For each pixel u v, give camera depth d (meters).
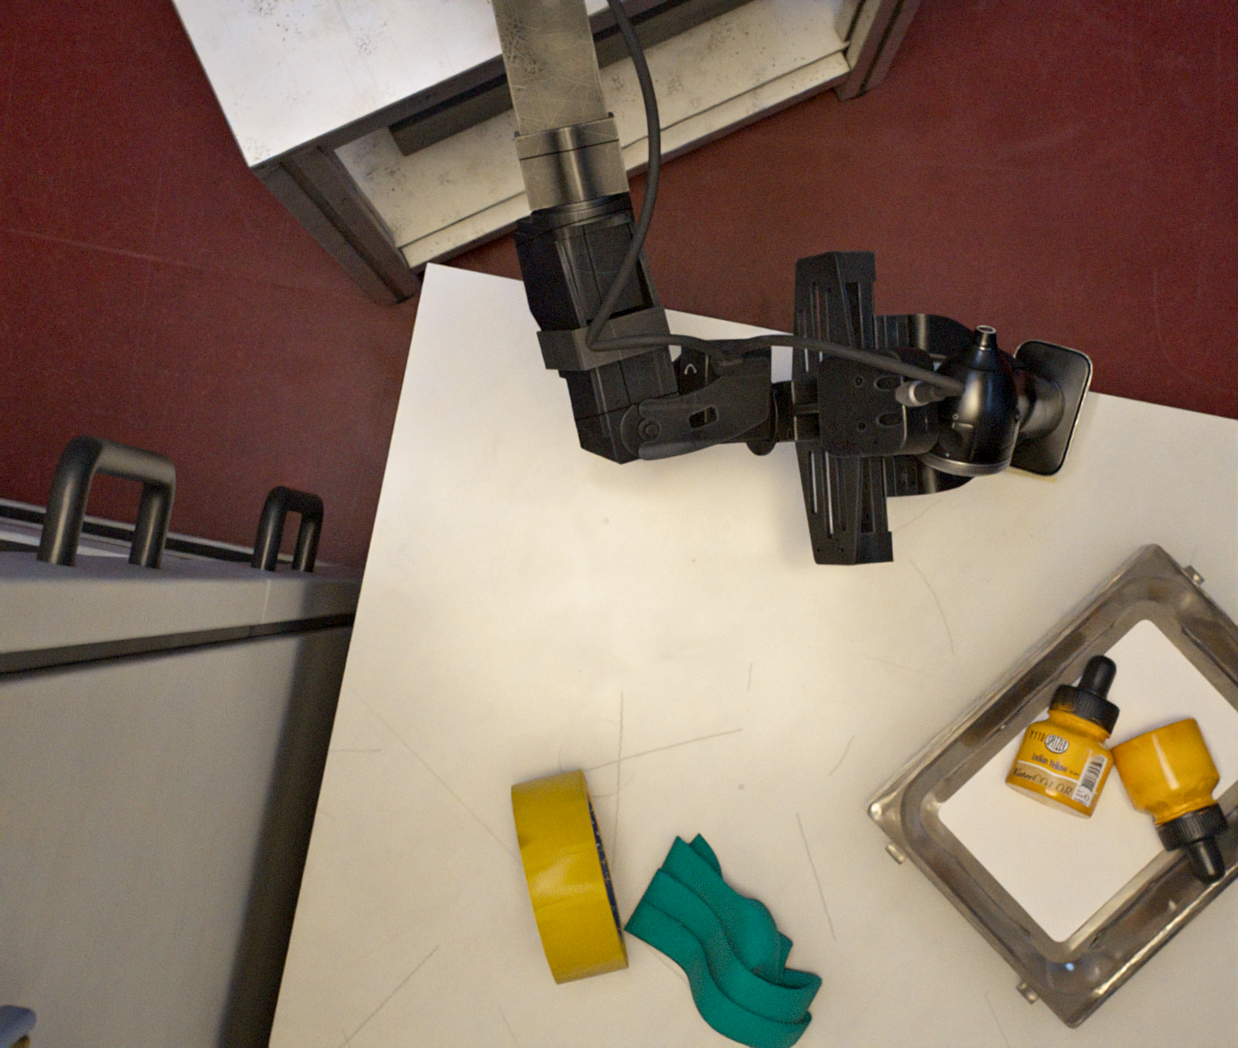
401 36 1.345
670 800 1.288
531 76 1.021
